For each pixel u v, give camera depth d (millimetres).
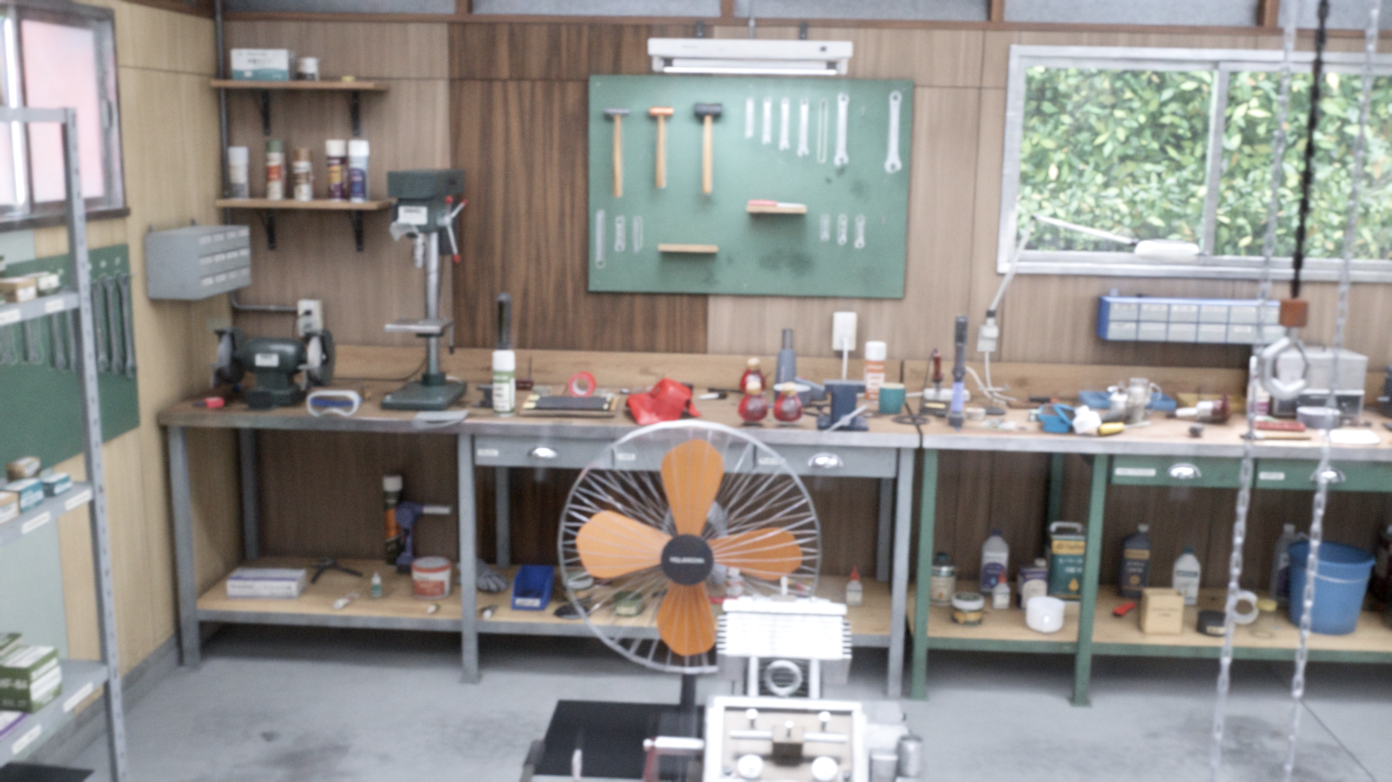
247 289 4660
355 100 4501
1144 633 4221
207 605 4318
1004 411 4275
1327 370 4246
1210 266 4496
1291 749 1751
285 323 4677
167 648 4228
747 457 4035
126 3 3832
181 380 4283
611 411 4119
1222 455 3929
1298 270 1725
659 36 4411
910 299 4541
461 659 4422
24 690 2696
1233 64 4353
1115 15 4400
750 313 4581
